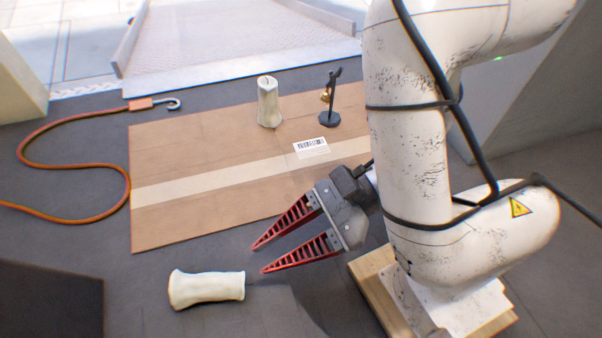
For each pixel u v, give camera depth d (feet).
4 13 7.049
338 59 3.075
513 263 1.142
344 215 1.532
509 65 1.831
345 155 2.365
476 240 0.921
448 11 0.705
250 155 2.346
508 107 1.905
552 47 1.591
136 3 7.439
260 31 3.895
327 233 1.555
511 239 0.950
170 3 6.799
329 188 1.607
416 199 0.845
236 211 2.069
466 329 1.412
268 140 2.436
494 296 1.499
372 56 0.804
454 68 0.790
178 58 3.206
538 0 0.770
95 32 6.699
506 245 0.947
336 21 3.574
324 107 2.666
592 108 2.276
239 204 2.100
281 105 2.669
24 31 6.662
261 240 1.700
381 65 0.783
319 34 3.525
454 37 0.726
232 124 2.527
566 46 1.621
